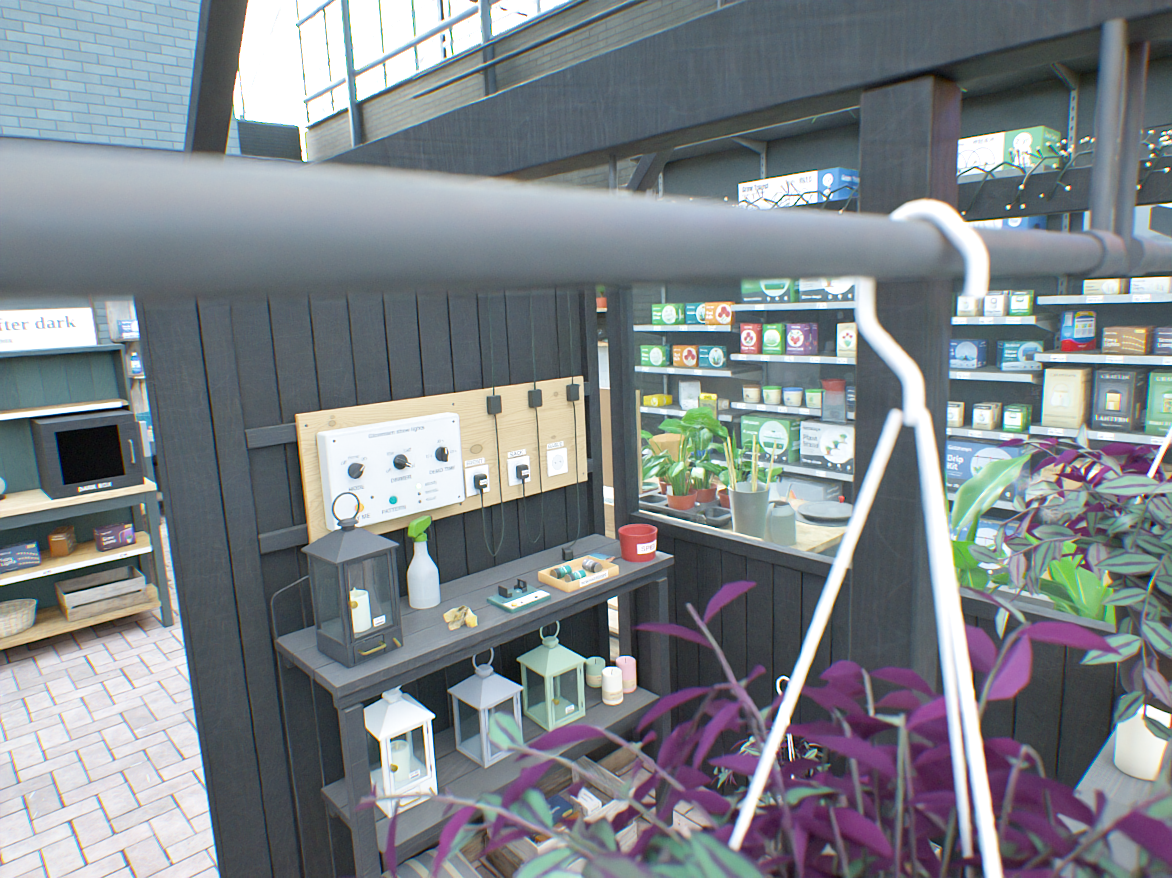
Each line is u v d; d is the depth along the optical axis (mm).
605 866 344
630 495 2798
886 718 465
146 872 2471
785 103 597
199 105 1549
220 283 119
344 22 9443
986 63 503
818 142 5038
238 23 1469
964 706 288
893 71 531
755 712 408
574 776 2671
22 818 2768
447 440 2144
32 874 2480
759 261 210
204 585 1816
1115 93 439
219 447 1803
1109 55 437
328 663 1790
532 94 808
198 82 1522
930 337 555
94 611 4215
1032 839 393
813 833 448
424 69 8401
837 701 503
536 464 2454
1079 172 1610
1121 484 779
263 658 1927
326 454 1911
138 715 3457
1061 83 3988
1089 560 859
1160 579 783
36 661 4051
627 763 2929
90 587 4515
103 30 6604
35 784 2969
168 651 4108
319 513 1972
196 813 2758
